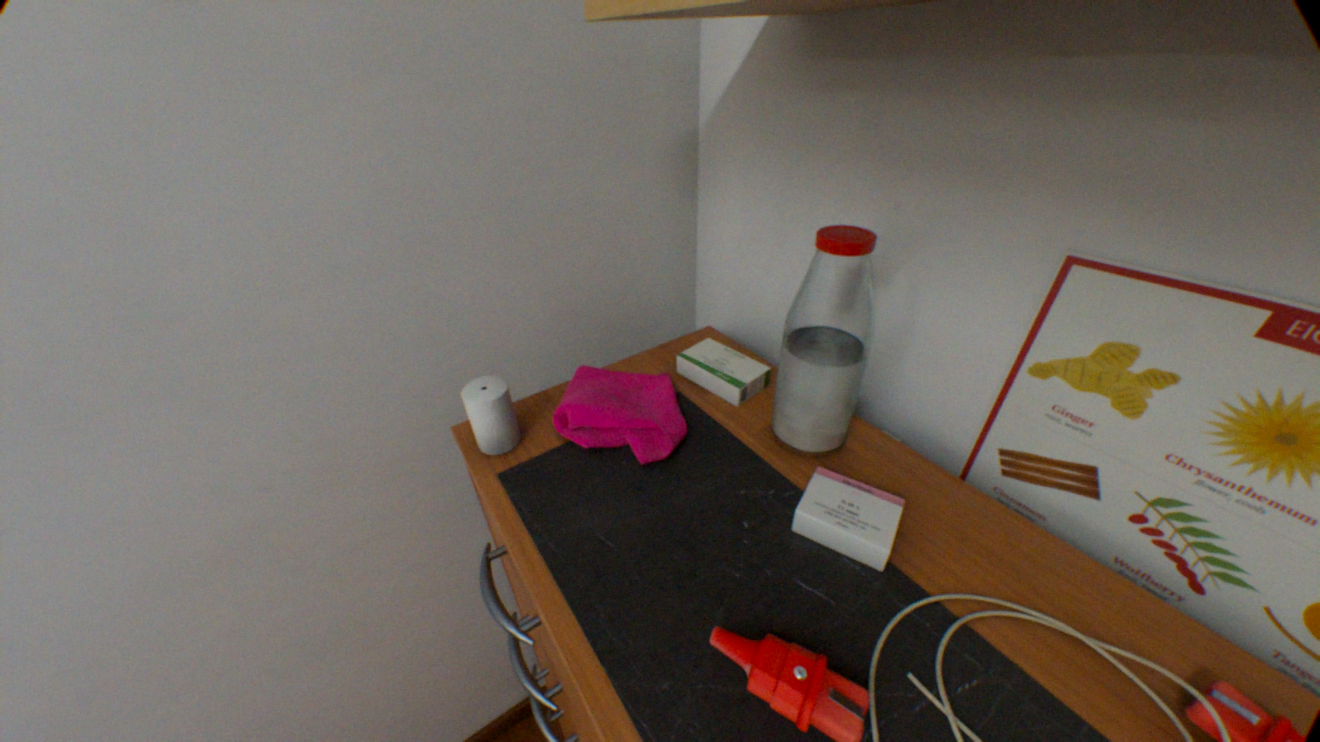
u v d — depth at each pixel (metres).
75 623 0.549
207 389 0.512
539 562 0.418
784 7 0.347
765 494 0.468
